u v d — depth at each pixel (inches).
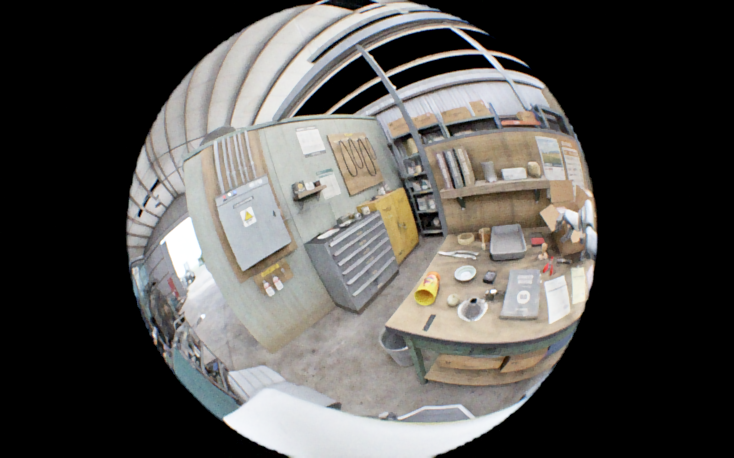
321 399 4.62
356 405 28.64
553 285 8.87
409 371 37.77
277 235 62.88
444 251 35.04
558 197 12.47
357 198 103.27
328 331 69.44
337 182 93.81
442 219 41.35
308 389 5.37
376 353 50.28
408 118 34.19
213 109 88.23
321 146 86.91
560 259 9.84
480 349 14.29
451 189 31.17
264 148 64.39
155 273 113.64
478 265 25.30
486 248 28.26
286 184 73.42
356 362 48.33
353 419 2.17
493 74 35.78
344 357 52.06
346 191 97.85
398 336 46.94
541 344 5.25
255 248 56.05
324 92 140.88
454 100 77.84
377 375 40.17
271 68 82.24
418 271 90.91
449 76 65.54
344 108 138.93
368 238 80.79
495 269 21.81
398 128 101.27
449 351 18.58
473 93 63.58
